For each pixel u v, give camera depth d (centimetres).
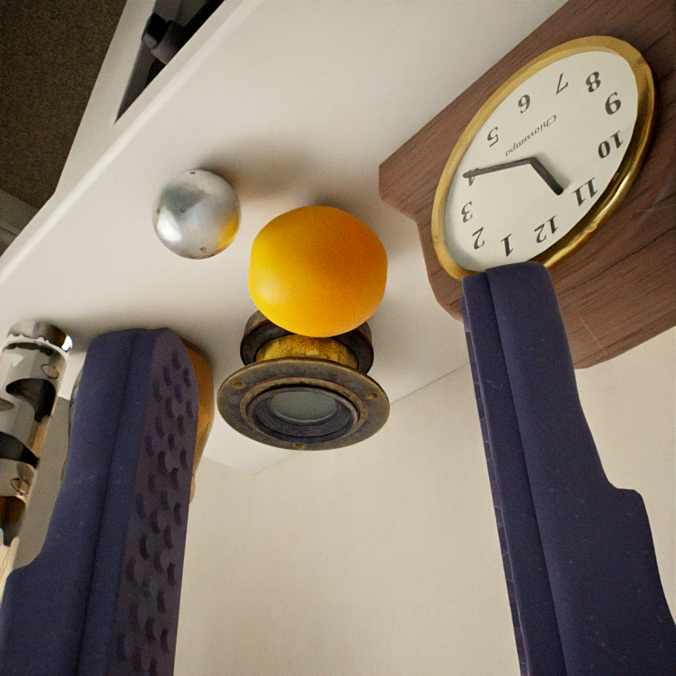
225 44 32.7
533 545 7.8
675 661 6.8
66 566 8.6
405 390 54.0
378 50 32.9
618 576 7.4
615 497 7.9
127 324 48.4
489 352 9.4
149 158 37.8
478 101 31.9
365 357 48.1
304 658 51.3
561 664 7.0
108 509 9.0
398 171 34.9
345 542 53.2
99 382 10.2
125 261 43.8
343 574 52.0
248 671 54.9
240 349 47.8
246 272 44.4
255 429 47.7
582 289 24.3
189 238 36.2
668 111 23.2
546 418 8.6
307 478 59.5
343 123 36.0
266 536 60.2
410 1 31.0
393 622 46.9
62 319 48.1
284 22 31.9
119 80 59.3
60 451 102.3
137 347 10.6
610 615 7.2
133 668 8.4
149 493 9.6
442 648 43.4
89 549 8.7
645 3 26.0
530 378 9.0
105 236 42.2
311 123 36.0
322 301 36.6
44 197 143.6
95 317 47.9
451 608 44.2
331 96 34.8
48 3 112.1
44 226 41.8
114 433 9.7
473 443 48.5
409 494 50.7
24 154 135.3
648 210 22.4
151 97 35.8
